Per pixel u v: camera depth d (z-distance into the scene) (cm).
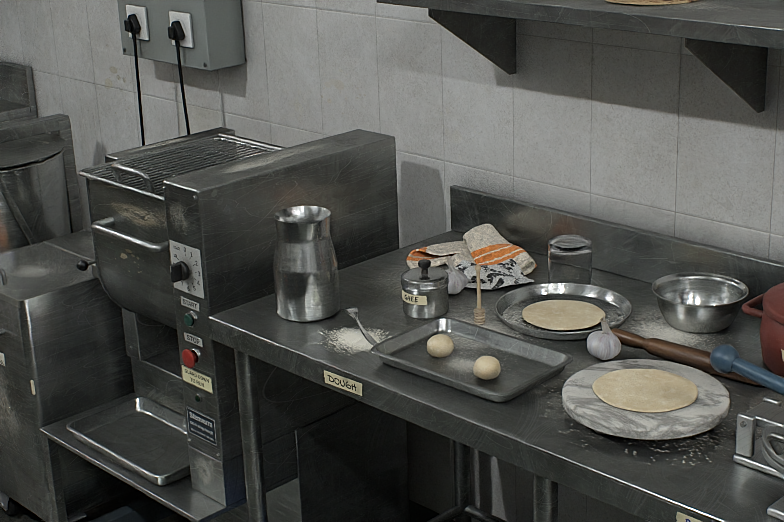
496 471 305.5
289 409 278.5
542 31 262.3
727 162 239.6
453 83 283.4
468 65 279.0
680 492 179.3
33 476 323.0
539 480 198.4
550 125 267.1
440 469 319.8
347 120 311.1
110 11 371.2
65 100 401.4
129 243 278.0
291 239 238.3
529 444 194.2
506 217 277.2
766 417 183.6
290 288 240.4
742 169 237.7
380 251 287.7
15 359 313.2
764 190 235.6
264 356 237.1
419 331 231.5
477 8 235.3
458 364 221.9
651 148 250.8
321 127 318.6
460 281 250.3
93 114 391.9
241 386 249.9
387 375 219.0
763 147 233.5
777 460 174.8
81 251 335.1
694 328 228.8
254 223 260.8
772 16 204.3
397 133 300.0
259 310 249.0
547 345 228.3
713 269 243.2
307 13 311.5
